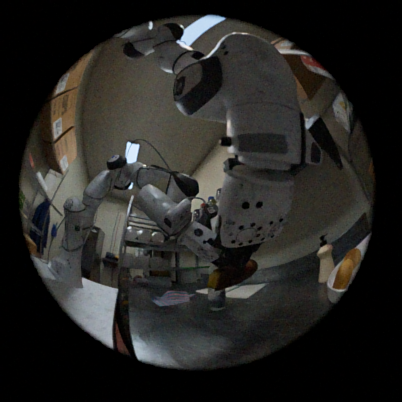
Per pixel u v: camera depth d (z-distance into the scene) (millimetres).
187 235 242
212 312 231
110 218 2302
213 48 456
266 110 57
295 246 426
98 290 218
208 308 271
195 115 133
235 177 109
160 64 137
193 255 1347
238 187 101
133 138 1434
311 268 254
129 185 570
